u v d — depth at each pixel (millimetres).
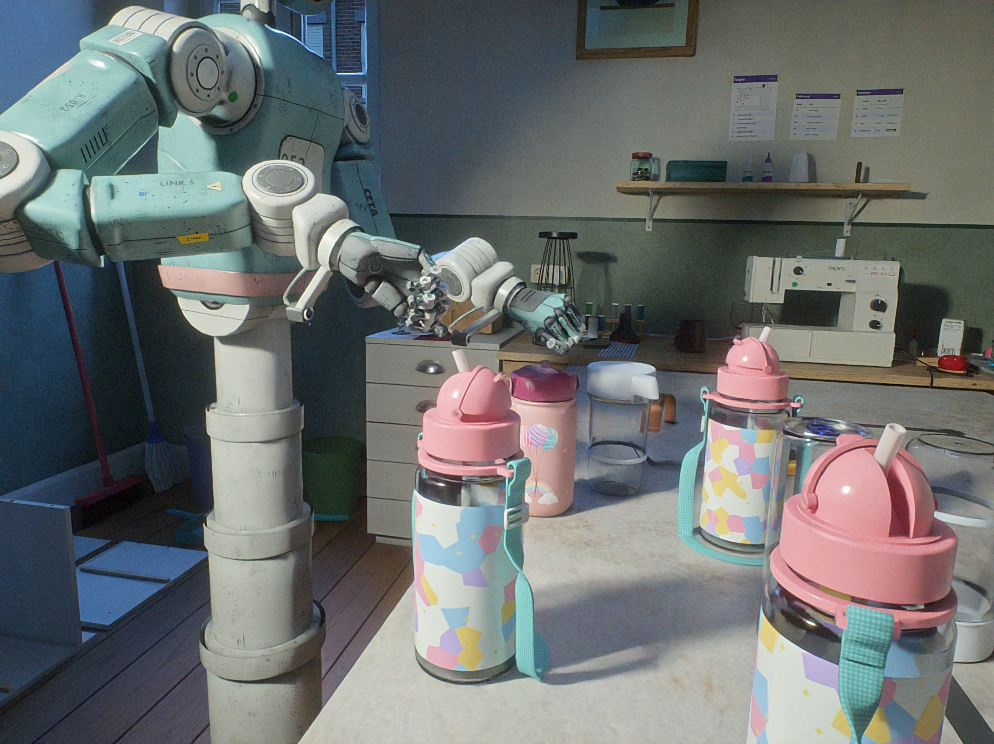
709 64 2217
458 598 390
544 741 359
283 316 799
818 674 246
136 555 2123
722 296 2335
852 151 2176
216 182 512
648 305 2391
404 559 2184
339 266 519
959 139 2110
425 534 395
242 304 736
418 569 406
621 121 2303
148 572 2017
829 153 2190
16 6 2206
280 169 527
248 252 709
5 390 2255
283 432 807
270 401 803
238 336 777
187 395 2841
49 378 2424
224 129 695
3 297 2226
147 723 1407
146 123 580
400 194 2504
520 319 706
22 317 2300
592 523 653
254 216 522
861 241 2216
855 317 1809
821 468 259
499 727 369
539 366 666
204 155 709
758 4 2158
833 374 1723
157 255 512
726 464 587
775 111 2199
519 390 645
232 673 817
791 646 255
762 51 2179
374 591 1975
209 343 2777
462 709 383
